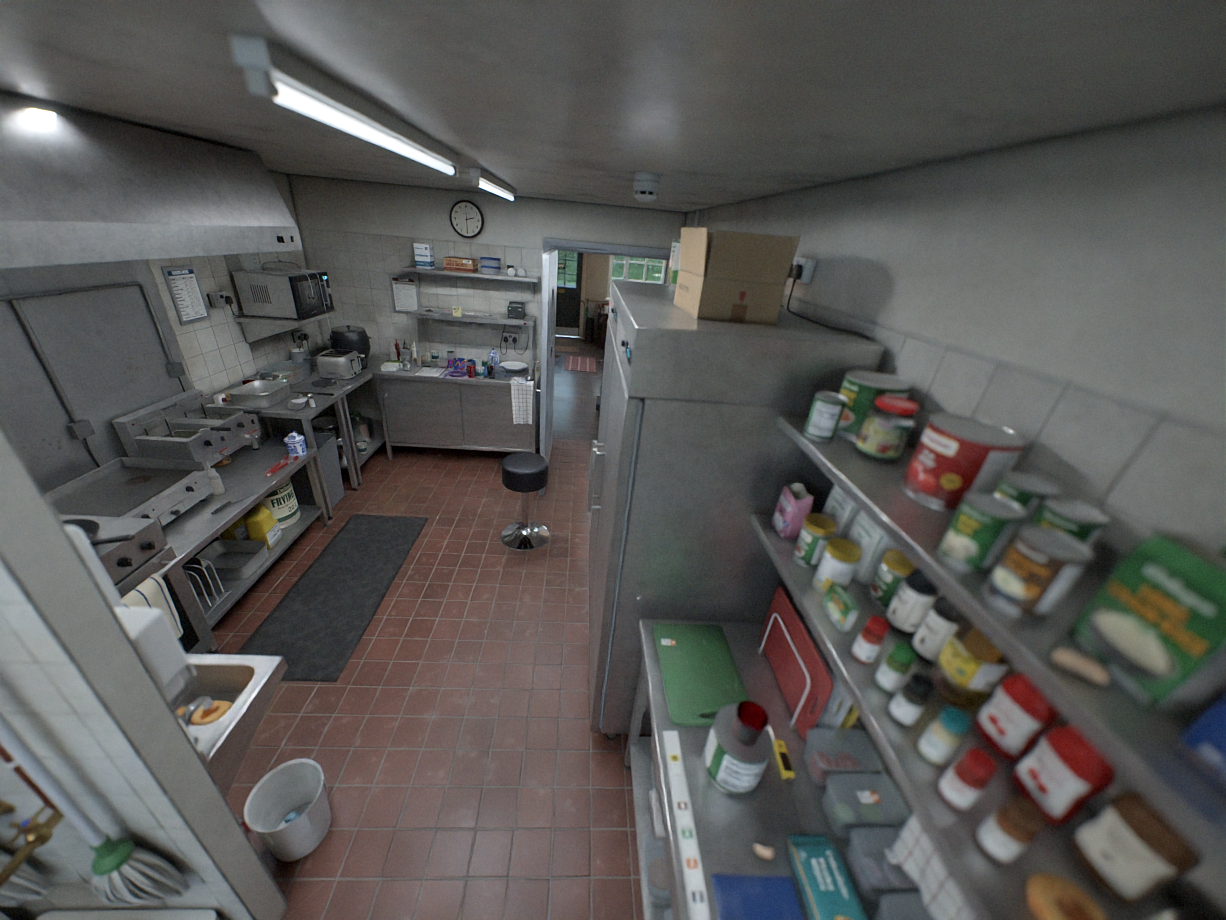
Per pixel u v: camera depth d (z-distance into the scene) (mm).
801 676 1327
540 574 3152
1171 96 622
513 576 3112
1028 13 455
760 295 1396
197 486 2425
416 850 1723
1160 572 505
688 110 900
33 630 787
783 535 1329
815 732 1332
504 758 2046
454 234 4022
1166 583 499
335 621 2641
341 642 2516
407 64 781
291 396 3334
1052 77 597
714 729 1159
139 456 2524
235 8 617
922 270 1172
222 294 3111
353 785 1902
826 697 1200
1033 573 597
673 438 1372
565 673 2465
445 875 1665
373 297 4248
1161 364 680
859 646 945
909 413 1001
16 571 737
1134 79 580
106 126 1617
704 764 1222
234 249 2097
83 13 686
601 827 1840
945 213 1107
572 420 5766
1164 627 497
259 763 1945
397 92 965
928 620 946
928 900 849
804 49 582
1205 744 442
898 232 1271
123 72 1009
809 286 1755
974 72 604
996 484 837
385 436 4314
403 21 609
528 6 536
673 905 1066
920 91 688
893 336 1267
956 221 1073
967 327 1026
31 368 2080
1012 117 766
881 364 1311
